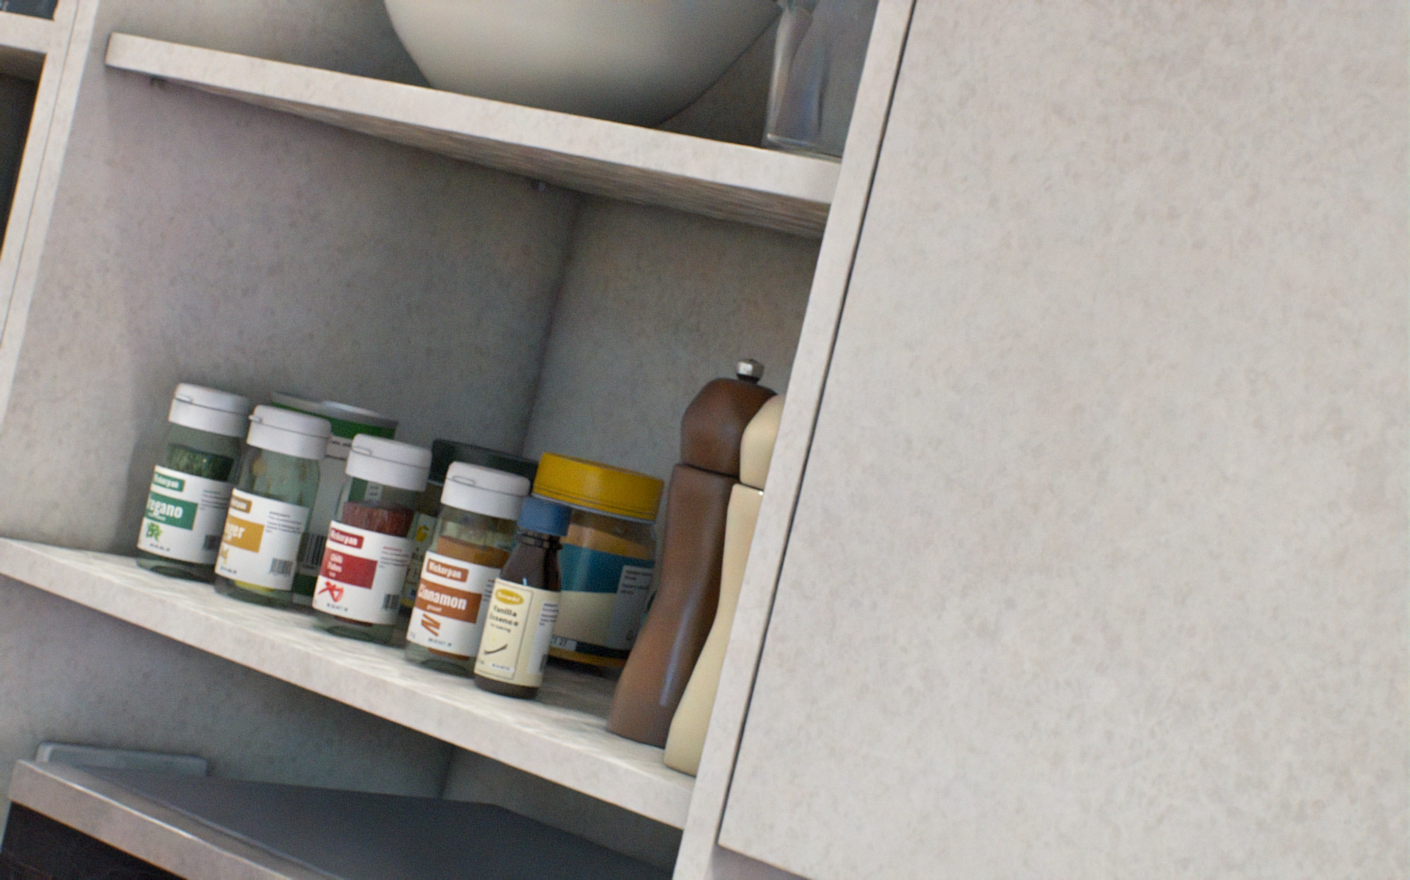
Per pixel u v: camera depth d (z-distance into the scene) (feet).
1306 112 4.592
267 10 6.696
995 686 4.816
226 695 6.937
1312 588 4.489
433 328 7.122
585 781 5.381
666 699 5.646
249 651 5.962
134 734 6.802
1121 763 4.656
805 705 5.045
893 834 4.904
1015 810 4.765
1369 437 4.461
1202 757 4.570
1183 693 4.603
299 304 6.879
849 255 5.103
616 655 6.565
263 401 6.864
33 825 6.322
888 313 5.037
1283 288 4.580
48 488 6.560
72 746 6.679
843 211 5.121
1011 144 4.923
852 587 5.015
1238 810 4.521
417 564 6.798
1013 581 4.819
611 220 7.261
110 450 6.639
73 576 6.323
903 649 4.935
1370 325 4.482
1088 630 4.721
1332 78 4.572
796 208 5.629
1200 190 4.691
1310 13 4.609
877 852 4.919
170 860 6.031
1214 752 4.558
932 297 4.985
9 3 7.435
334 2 6.800
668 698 5.646
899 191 5.053
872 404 5.034
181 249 6.664
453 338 7.163
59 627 6.635
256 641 5.953
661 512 7.053
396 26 6.404
